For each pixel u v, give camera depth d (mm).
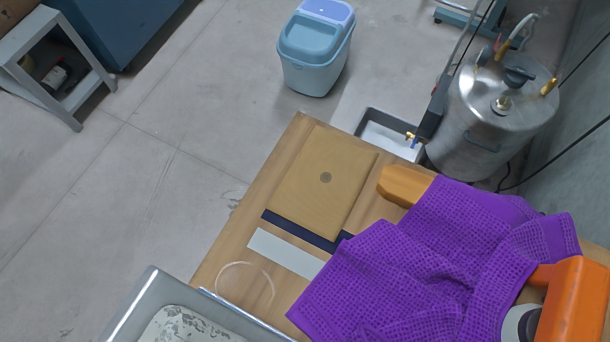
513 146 1181
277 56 1882
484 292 616
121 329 210
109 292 1437
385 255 682
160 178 1623
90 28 1499
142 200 1584
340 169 758
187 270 1468
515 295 608
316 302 657
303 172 755
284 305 658
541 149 1533
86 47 1556
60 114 1583
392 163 765
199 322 207
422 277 662
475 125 1143
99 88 1812
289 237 706
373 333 619
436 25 1958
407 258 668
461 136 1224
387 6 2012
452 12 1900
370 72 1840
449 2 1894
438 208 685
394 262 675
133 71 1851
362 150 774
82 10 1418
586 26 1711
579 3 2010
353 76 1831
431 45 1905
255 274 679
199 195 1592
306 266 684
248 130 1715
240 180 1618
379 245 689
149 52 1897
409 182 710
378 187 720
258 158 1659
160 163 1652
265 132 1710
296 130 797
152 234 1526
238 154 1667
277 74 1838
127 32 1654
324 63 1524
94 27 1495
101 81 1707
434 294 652
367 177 751
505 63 1180
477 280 645
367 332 619
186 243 1511
